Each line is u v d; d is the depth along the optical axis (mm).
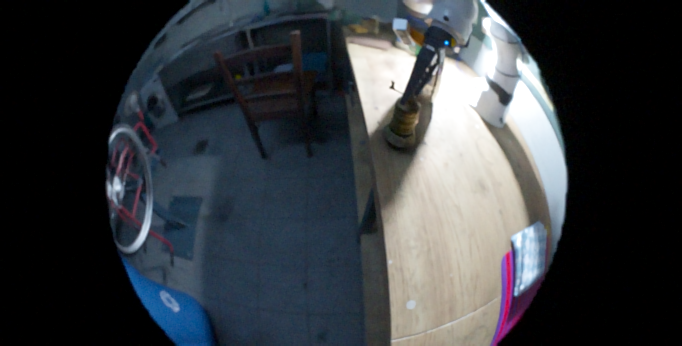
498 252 269
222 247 1121
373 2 1365
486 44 484
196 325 614
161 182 1384
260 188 1358
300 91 981
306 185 1369
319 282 1038
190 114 1908
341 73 2154
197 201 1275
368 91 504
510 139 437
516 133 458
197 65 1260
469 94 526
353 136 1333
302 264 1094
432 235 302
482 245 283
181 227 1156
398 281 266
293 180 1390
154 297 399
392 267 278
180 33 1130
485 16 340
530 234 249
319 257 1118
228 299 935
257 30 1531
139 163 1542
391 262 283
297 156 1499
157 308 347
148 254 978
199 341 528
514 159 393
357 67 582
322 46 1887
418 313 234
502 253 266
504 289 219
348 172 1422
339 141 1573
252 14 1352
